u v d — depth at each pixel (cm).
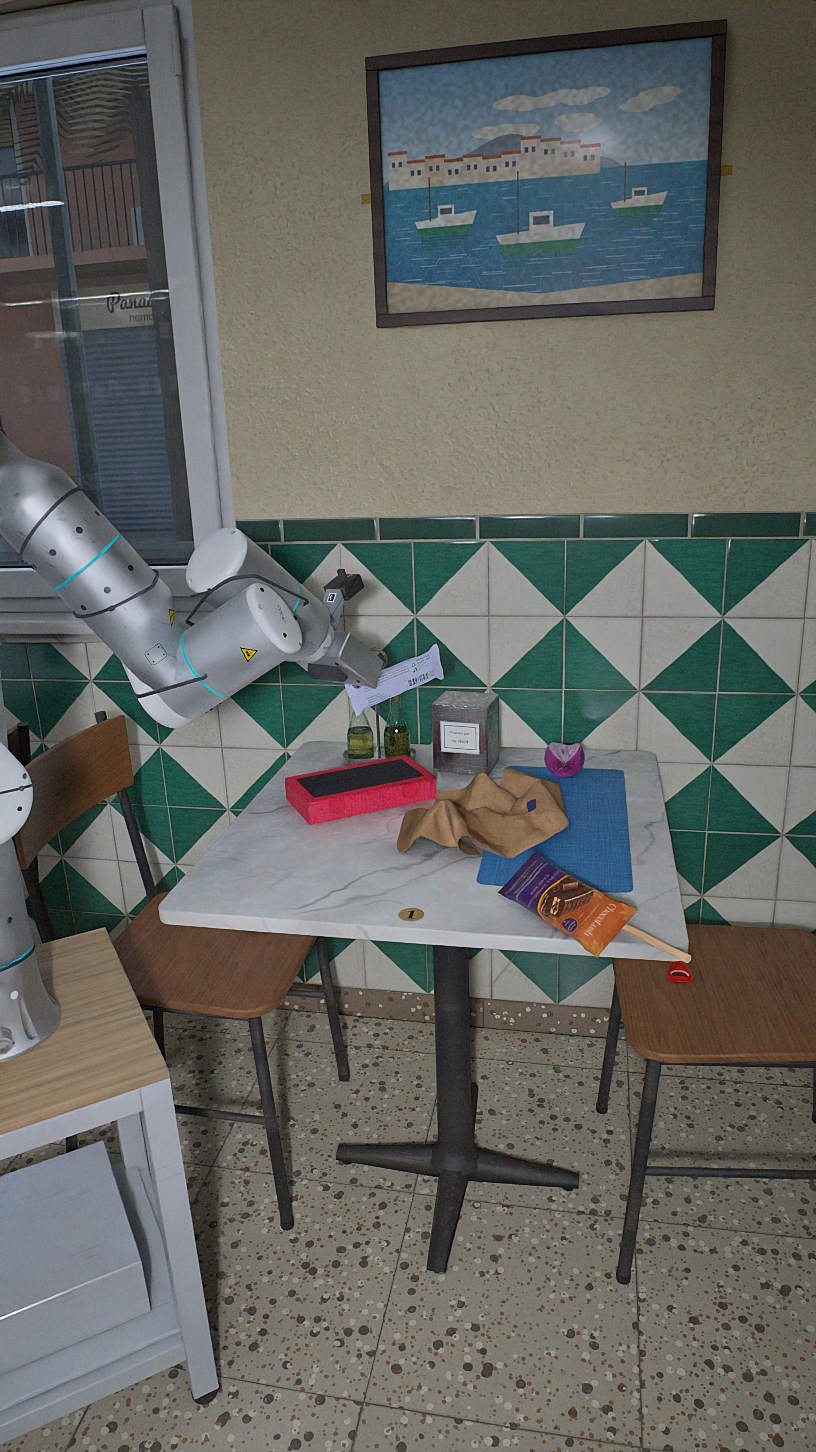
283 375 175.8
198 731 203.7
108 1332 126.4
